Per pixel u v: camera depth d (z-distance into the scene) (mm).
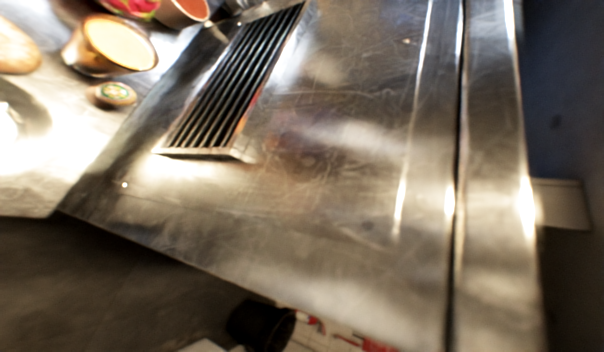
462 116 168
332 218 168
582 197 1653
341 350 1861
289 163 215
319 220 171
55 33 293
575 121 1854
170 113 398
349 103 223
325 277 151
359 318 131
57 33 294
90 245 979
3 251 772
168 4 357
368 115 205
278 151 230
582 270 1587
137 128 434
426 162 162
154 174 312
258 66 320
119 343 1123
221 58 386
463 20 227
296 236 175
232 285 1808
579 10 1980
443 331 114
